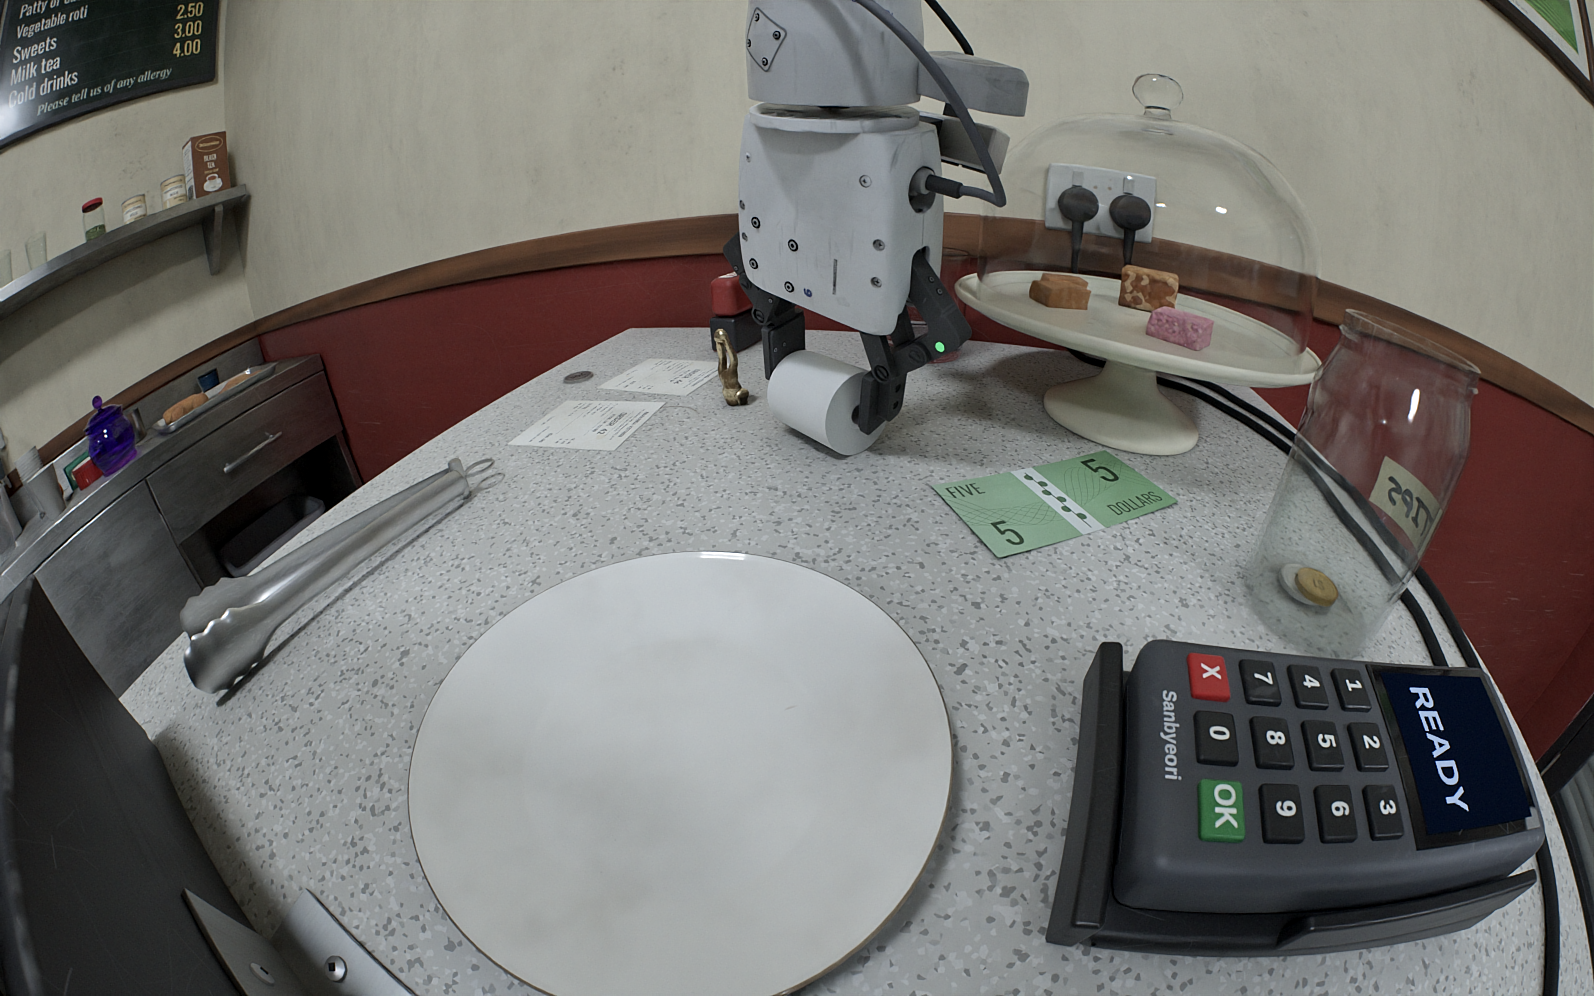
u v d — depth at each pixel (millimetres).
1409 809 55
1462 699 67
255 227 773
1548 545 287
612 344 565
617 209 567
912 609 202
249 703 138
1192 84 327
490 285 673
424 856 91
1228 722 98
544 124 526
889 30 148
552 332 685
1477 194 203
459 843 100
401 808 119
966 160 240
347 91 541
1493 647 411
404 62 501
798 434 340
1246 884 66
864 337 258
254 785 107
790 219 226
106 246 361
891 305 228
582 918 92
